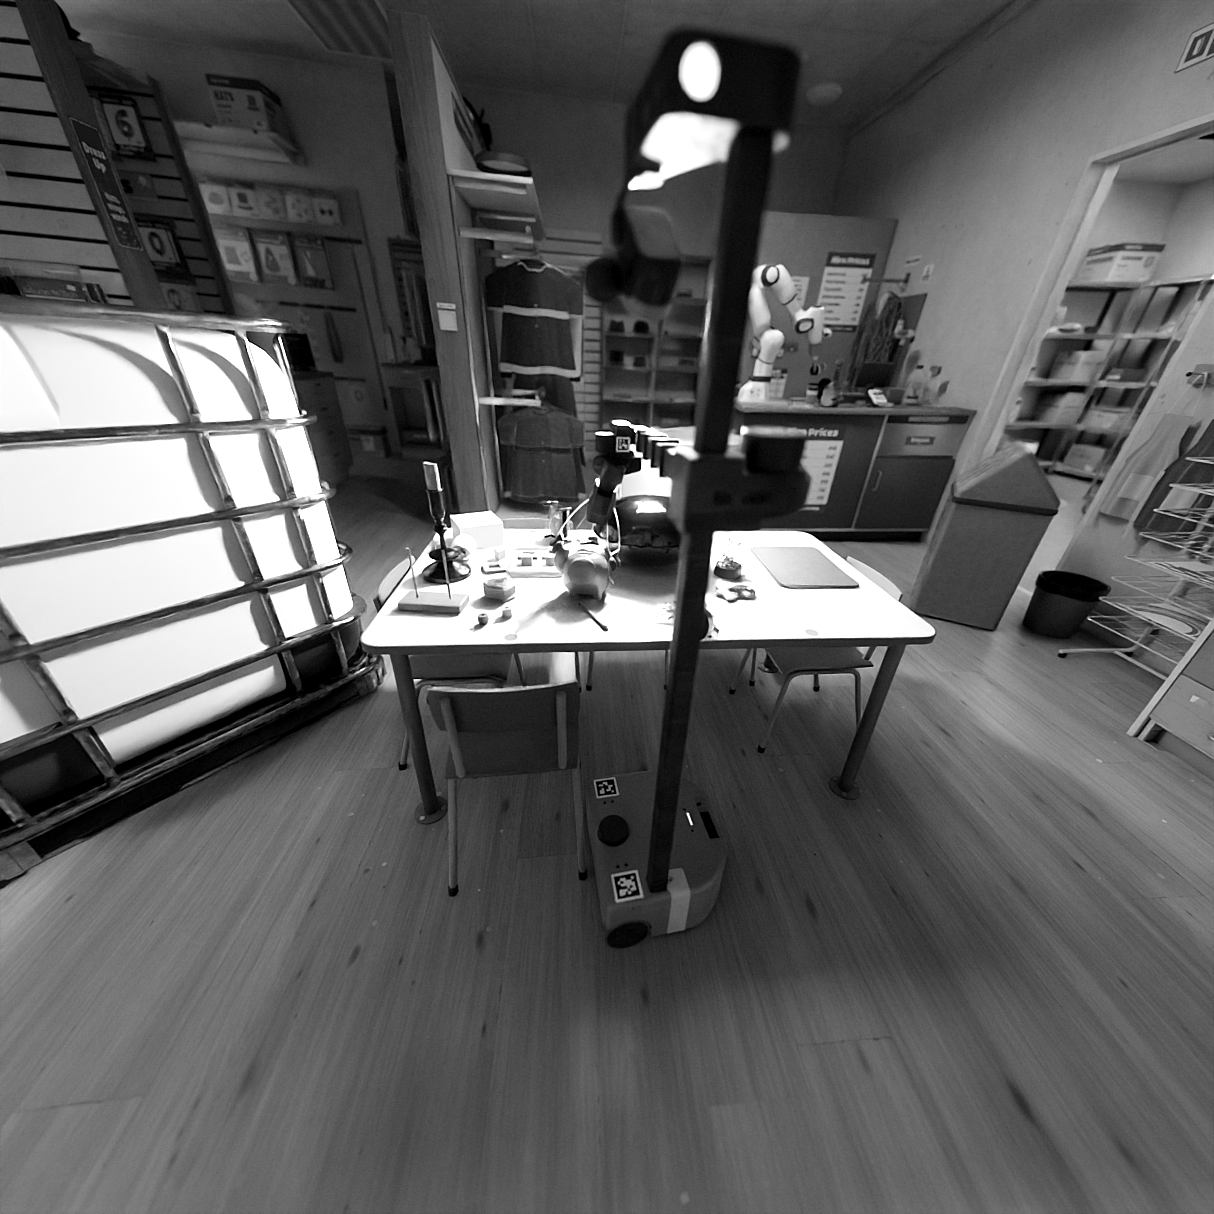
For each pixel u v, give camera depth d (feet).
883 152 13.504
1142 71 7.608
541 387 10.960
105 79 9.726
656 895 3.361
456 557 4.310
